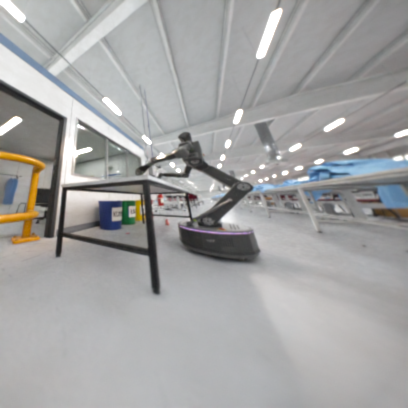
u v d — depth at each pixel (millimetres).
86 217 1994
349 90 6685
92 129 2580
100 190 1523
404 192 1406
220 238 918
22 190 4806
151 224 677
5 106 2516
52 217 1557
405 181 1358
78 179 2009
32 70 1727
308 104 7323
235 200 999
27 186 4968
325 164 1533
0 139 3863
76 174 1983
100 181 926
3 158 1076
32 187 1575
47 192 3084
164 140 11314
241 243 891
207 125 9803
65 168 1854
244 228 998
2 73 1425
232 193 1018
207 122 9791
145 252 666
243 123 8616
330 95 6979
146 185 744
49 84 1907
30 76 1687
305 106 7365
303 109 7329
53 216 1568
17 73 1558
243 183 995
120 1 3453
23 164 5001
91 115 2594
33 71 1736
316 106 7099
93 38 3956
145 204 720
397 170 833
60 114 1951
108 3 3684
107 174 2701
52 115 1928
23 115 2788
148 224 691
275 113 7959
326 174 1419
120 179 838
